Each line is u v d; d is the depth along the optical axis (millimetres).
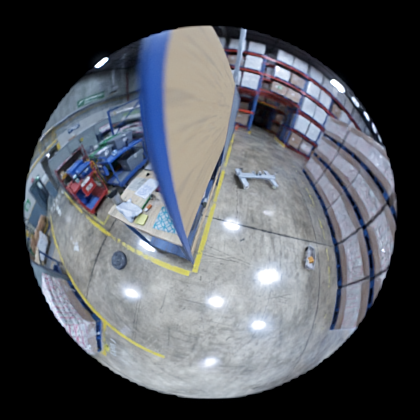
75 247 933
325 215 2180
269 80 2548
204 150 441
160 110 102
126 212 568
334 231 1671
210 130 421
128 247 1292
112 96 2872
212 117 372
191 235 1384
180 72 71
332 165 1805
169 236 578
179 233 410
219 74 191
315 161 2709
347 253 985
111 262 1036
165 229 594
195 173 417
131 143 1688
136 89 4181
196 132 278
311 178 3040
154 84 56
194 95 159
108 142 1253
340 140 1066
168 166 198
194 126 246
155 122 108
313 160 2848
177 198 306
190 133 242
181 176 288
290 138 5154
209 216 1765
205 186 752
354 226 926
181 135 203
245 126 6613
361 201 708
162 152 160
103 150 1140
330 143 1615
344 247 1160
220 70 173
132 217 599
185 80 97
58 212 1095
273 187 2362
